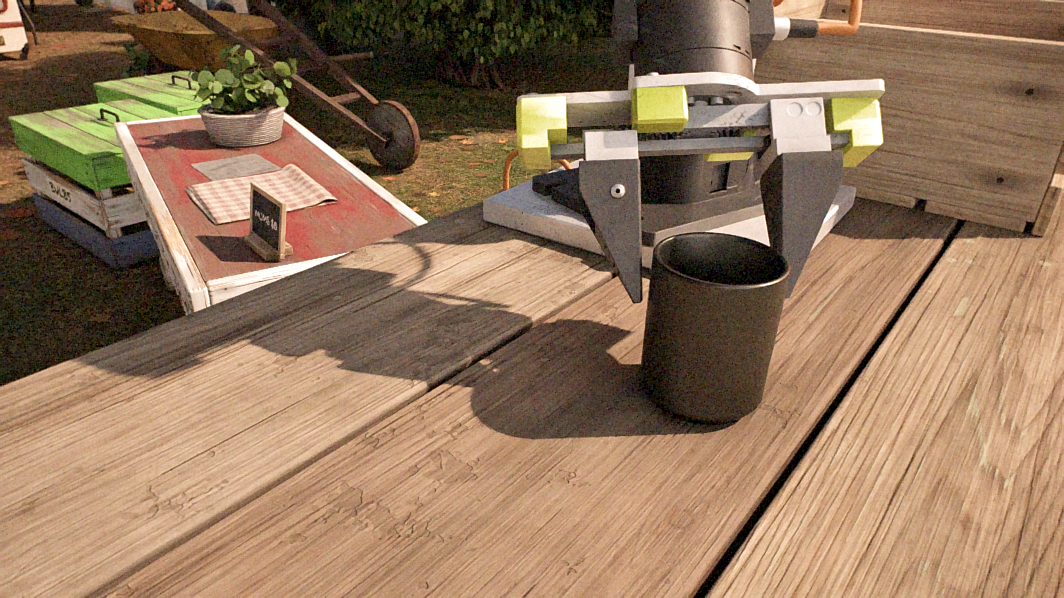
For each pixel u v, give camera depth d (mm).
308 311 395
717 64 312
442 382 346
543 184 518
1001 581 242
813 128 314
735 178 503
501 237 494
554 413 319
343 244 1323
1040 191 511
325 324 383
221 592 230
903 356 369
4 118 3819
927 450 302
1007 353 374
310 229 1383
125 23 3445
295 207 1470
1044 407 332
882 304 420
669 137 346
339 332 376
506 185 622
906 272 461
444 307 403
